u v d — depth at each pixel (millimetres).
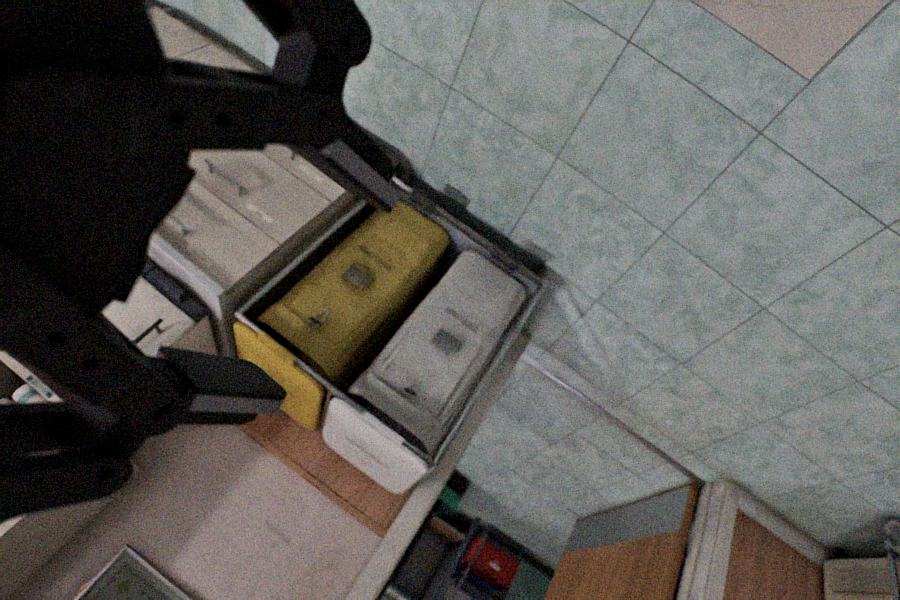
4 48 58
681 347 1640
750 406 1642
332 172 130
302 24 94
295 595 1273
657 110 1174
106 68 67
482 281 1606
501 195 1621
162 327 1138
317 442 1521
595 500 2682
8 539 928
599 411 2114
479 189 1652
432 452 1574
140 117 70
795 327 1352
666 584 1806
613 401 2023
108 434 102
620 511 2531
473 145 1543
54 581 1112
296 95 98
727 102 1072
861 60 890
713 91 1073
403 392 1299
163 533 1244
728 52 1003
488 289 1597
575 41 1164
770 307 1357
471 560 3578
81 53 64
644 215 1392
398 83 1525
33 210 68
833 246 1148
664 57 1081
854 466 1563
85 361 80
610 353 1845
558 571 2710
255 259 1254
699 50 1031
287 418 1530
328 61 106
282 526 1360
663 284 1513
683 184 1266
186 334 1180
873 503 1626
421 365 1374
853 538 1799
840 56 902
